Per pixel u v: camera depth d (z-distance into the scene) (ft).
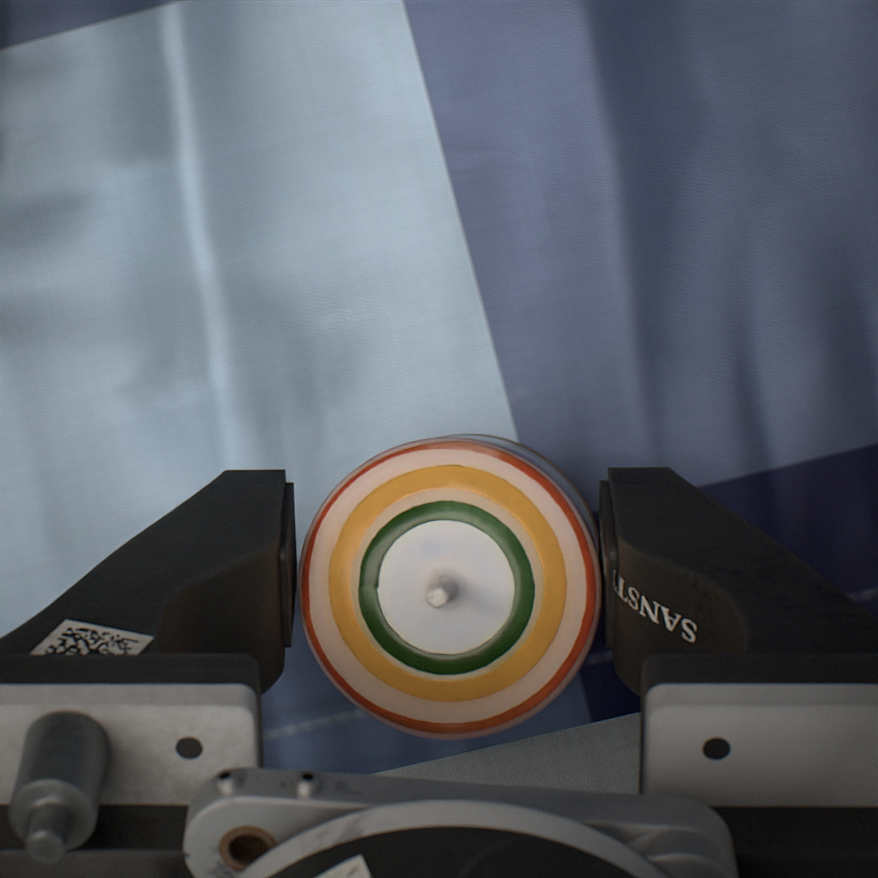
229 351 1.281
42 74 1.301
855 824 0.864
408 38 1.277
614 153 1.260
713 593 0.997
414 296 1.270
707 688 0.867
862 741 0.861
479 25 1.273
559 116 1.265
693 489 1.076
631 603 1.040
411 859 0.765
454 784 0.825
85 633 0.974
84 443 1.288
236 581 1.031
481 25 1.272
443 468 1.073
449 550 1.065
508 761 1.254
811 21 1.251
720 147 1.253
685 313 1.251
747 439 1.244
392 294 1.271
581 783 1.248
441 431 1.264
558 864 0.768
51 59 1.301
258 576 1.040
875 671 0.873
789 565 1.008
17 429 1.293
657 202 1.256
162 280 1.287
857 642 0.949
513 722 1.069
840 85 1.247
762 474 1.242
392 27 1.278
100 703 0.873
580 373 1.257
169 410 1.283
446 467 1.073
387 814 0.788
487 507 1.066
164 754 0.879
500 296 1.264
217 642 1.035
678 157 1.256
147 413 1.285
